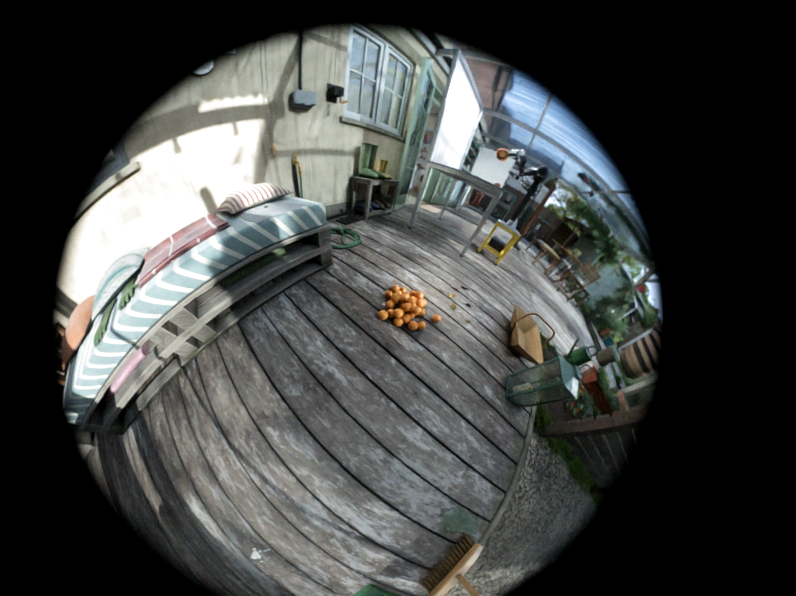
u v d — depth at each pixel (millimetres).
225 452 358
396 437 466
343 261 985
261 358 582
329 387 551
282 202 623
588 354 469
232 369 538
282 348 617
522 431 442
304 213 574
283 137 552
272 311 718
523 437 430
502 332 778
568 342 830
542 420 445
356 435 464
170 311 344
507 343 733
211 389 475
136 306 221
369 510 316
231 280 587
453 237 1556
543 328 871
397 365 621
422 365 627
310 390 537
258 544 177
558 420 434
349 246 1079
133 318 219
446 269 1076
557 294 1449
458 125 610
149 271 269
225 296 547
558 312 1108
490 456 402
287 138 574
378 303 798
